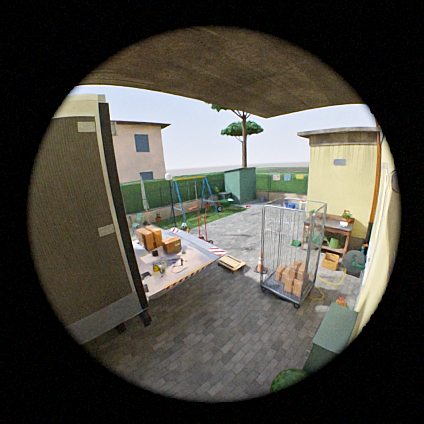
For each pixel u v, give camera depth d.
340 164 3.681
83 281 1.291
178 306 2.873
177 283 2.277
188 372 1.781
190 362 1.911
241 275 3.619
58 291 1.131
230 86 0.702
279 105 0.970
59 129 1.011
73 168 1.145
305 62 0.478
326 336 1.229
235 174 9.724
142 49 0.384
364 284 1.712
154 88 0.657
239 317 2.572
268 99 0.871
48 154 0.989
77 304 1.256
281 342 2.077
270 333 2.237
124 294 1.596
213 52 0.447
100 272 1.399
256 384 1.575
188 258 2.838
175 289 3.313
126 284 1.603
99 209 1.338
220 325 2.452
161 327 2.451
